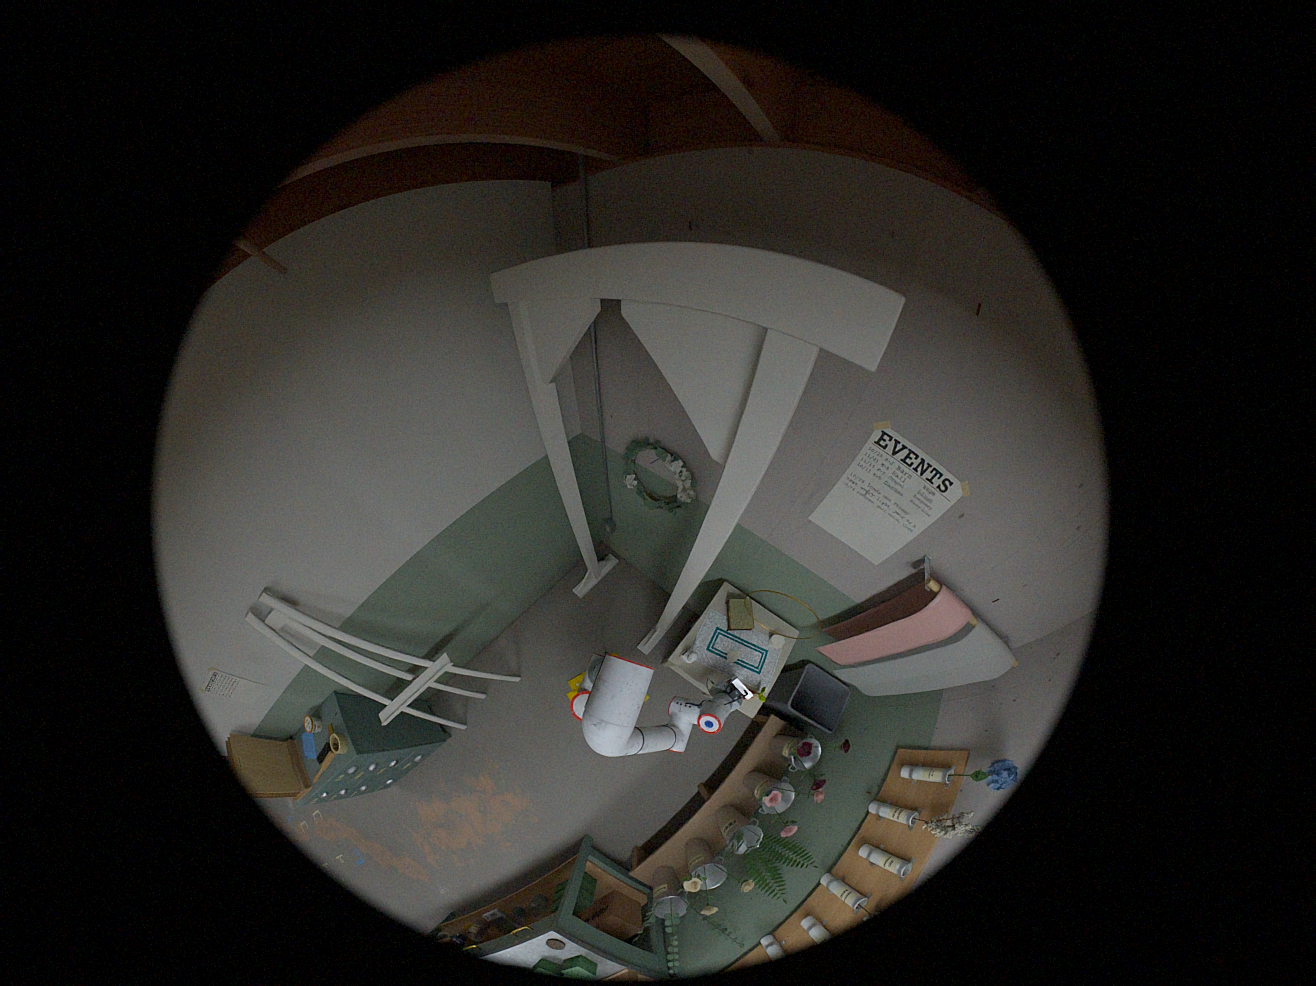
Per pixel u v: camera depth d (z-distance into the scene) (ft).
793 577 2.726
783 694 3.395
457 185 0.747
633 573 6.344
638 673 1.489
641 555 5.612
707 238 1.133
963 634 1.075
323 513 1.406
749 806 2.255
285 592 1.104
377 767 1.652
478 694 4.041
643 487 3.545
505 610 4.929
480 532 3.400
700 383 1.178
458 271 1.371
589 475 4.837
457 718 3.815
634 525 4.875
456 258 1.271
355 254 0.617
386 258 0.835
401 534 2.321
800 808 1.621
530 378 2.138
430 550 2.781
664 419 2.672
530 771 3.293
